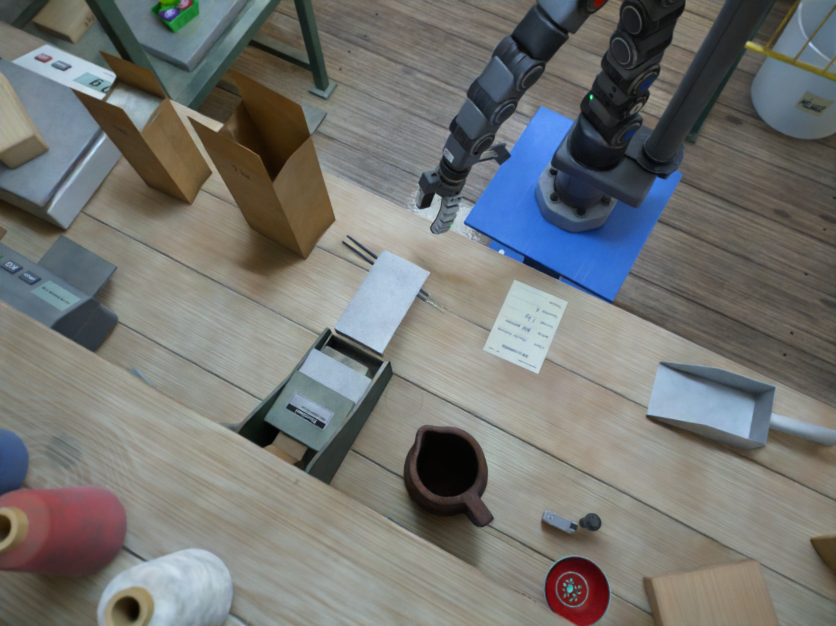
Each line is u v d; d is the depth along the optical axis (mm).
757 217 2169
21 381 541
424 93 2362
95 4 1283
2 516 401
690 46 2420
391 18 2485
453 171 876
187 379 1094
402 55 2423
